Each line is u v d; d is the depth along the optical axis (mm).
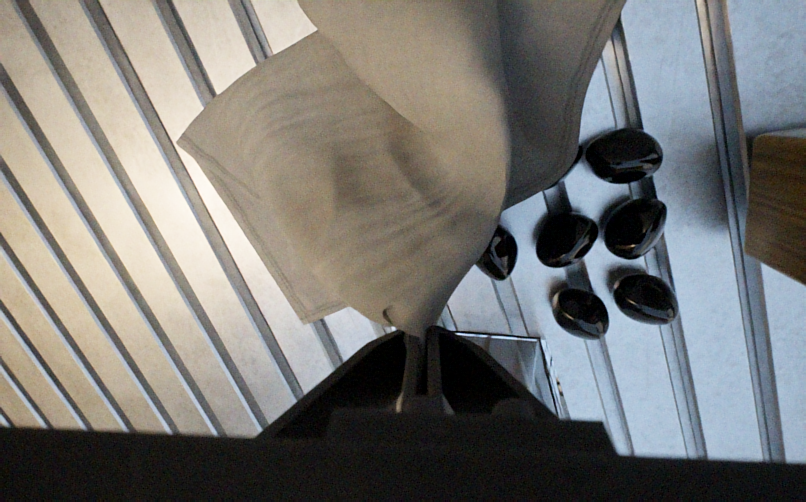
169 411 291
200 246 238
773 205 154
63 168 243
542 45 171
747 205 169
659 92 173
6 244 269
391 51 127
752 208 166
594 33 168
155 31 199
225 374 270
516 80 175
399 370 95
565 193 194
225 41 195
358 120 168
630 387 223
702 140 176
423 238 108
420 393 92
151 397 293
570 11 166
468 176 117
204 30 195
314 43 174
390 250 111
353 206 137
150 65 206
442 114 122
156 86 209
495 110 106
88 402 302
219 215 229
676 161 181
